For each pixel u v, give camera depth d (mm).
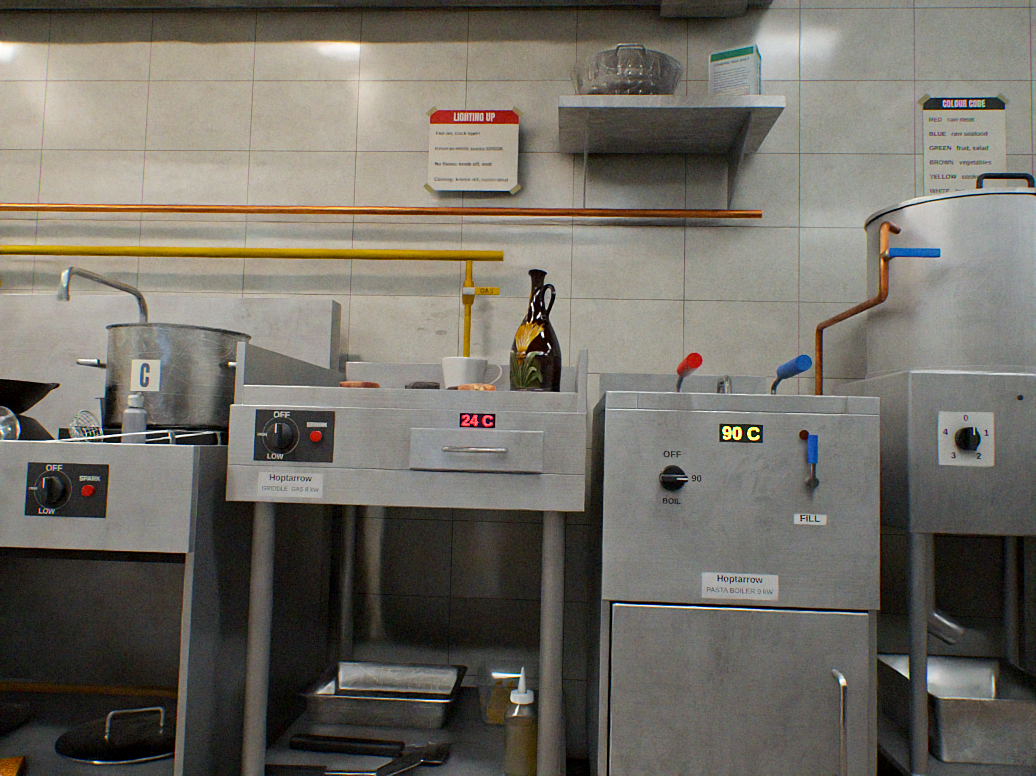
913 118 2151
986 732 1559
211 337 1598
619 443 1325
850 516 1295
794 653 1286
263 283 2224
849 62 2171
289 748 1525
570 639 2111
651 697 1294
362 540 2161
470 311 2126
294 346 2043
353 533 1940
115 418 1562
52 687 1921
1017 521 1515
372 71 2247
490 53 2231
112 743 1559
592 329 2163
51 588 2038
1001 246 1579
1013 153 2130
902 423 1567
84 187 2273
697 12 2136
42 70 2304
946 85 2152
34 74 2305
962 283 1598
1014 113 2137
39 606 2036
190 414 1567
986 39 2154
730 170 2109
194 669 1323
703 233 2163
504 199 2201
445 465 1327
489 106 2221
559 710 1341
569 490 1324
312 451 1352
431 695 1852
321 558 2000
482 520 2146
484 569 2137
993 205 1588
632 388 2012
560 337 2166
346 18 2262
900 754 1603
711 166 2174
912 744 1516
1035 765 1558
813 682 1281
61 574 2038
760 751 1279
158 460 1306
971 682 1860
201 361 1583
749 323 2140
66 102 2293
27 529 1311
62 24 2310
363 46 2254
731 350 2138
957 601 2062
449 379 1709
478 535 2144
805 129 2166
